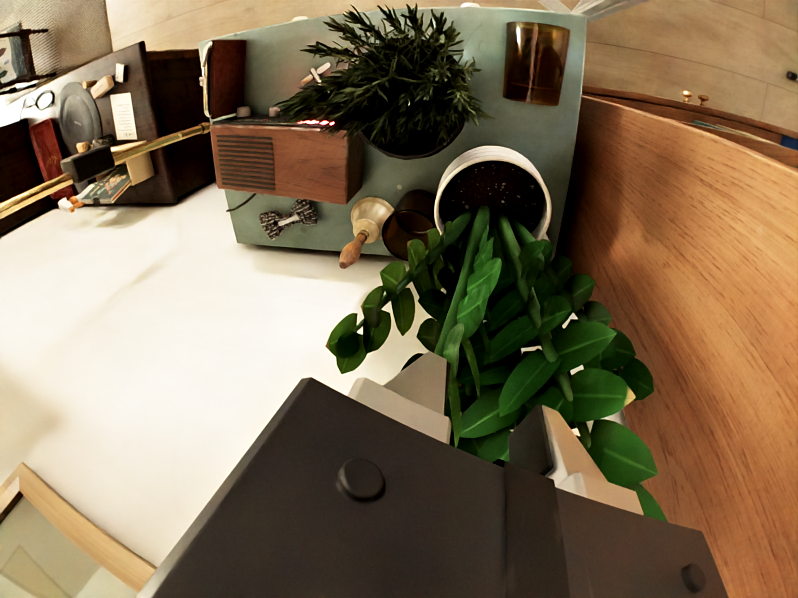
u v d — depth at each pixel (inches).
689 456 7.28
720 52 31.04
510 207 16.74
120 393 14.74
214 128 19.11
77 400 13.98
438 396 3.31
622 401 6.47
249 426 13.65
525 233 15.84
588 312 11.84
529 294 11.25
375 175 22.01
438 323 12.66
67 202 34.42
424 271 14.05
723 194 7.36
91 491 9.95
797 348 4.32
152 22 48.67
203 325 19.68
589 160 19.51
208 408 14.39
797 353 4.29
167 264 26.60
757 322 5.74
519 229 16.20
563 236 24.95
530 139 18.44
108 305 21.57
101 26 50.23
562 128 17.60
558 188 19.42
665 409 9.23
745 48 29.10
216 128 19.08
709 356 7.49
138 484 10.66
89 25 50.44
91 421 13.00
